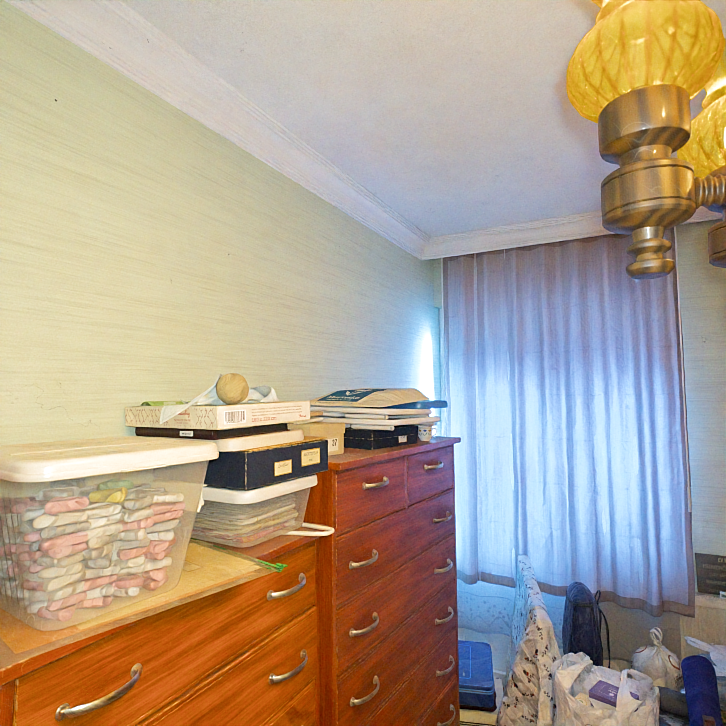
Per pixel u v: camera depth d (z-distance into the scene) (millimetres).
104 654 842
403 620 1753
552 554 2823
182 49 1396
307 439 1338
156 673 930
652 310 2696
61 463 734
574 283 2827
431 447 1938
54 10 1160
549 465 2850
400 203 2551
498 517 2988
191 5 1243
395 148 1978
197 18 1287
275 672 1222
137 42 1324
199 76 1485
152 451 853
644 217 518
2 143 1078
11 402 1073
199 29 1325
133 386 1337
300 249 2050
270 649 1209
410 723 1762
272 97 1631
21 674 700
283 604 1268
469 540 3000
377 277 2674
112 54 1295
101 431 1252
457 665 2136
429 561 1949
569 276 2852
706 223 2727
